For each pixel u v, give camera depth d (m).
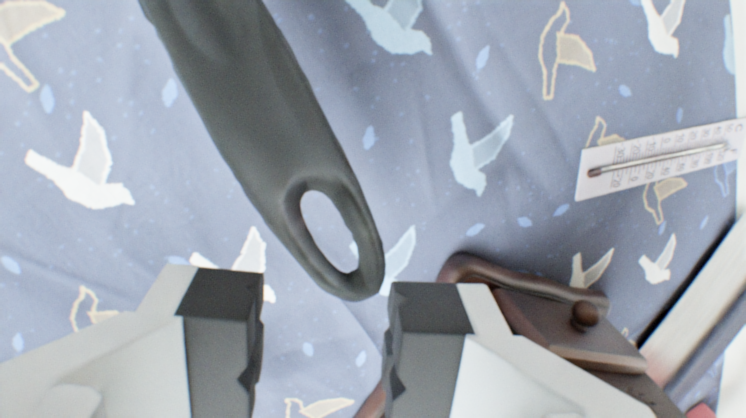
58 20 0.152
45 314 0.196
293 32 0.182
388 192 0.226
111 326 0.060
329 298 0.242
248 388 0.071
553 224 0.269
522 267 0.276
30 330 0.197
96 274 0.197
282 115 0.145
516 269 0.275
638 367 0.250
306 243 0.169
